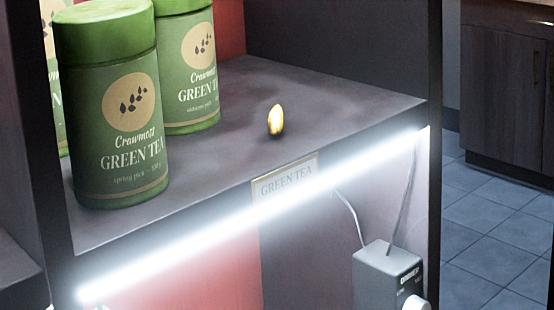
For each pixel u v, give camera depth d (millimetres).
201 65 600
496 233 3200
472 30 3593
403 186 690
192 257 841
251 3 810
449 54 4256
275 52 796
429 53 628
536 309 2644
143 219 469
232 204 509
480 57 3593
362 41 689
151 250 469
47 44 555
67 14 473
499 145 3624
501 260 2989
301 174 547
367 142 595
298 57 768
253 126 613
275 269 893
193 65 595
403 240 706
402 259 689
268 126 610
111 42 455
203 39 598
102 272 446
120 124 471
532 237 3134
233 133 601
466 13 3598
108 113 467
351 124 599
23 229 435
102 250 443
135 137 479
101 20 449
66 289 429
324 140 571
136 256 462
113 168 478
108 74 460
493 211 3394
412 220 691
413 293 690
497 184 3655
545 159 3419
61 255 423
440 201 681
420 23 628
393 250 706
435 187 671
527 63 3379
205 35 599
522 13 3335
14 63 381
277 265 888
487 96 3615
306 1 738
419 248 691
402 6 639
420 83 644
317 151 557
